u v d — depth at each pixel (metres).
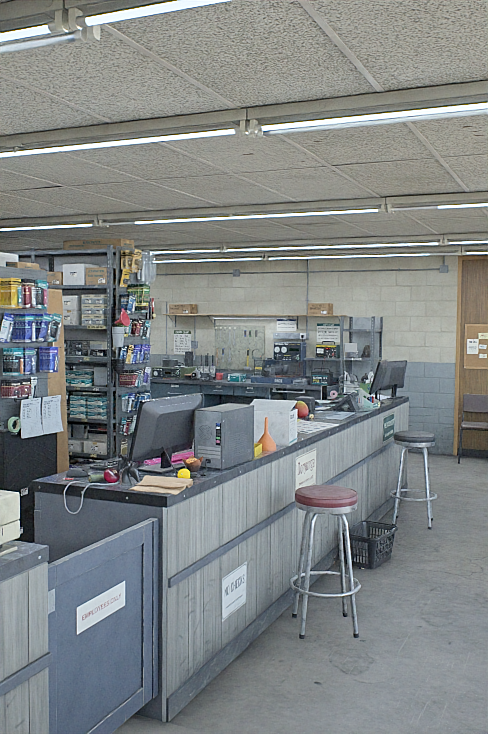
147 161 4.257
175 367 11.099
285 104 3.080
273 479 4.403
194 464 3.780
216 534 3.727
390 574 5.310
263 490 4.268
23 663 2.444
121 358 7.166
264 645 4.129
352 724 3.327
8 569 2.367
